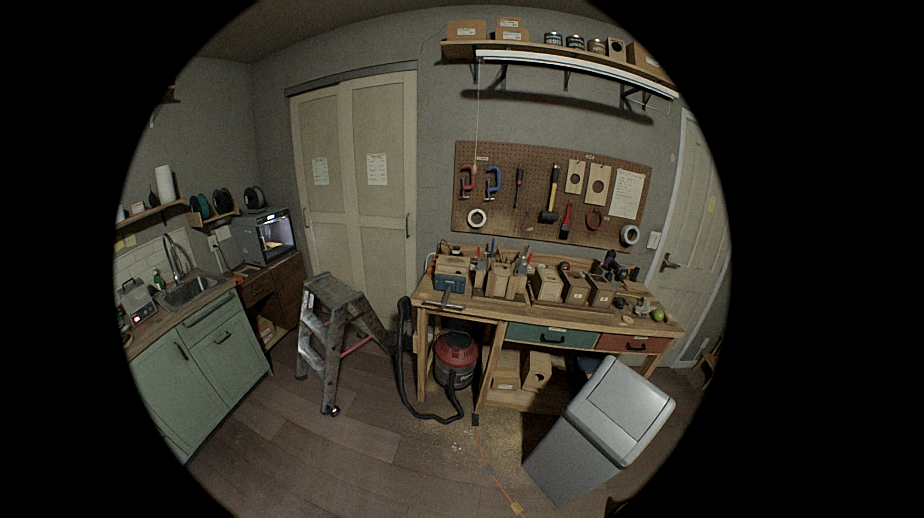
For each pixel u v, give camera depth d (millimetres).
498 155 1215
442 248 1552
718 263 970
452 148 1290
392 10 954
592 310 902
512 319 944
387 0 847
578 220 1231
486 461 1068
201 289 1196
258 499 741
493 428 1255
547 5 734
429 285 1152
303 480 913
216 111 1183
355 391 1502
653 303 952
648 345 828
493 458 1080
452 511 828
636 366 1537
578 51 724
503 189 1288
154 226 941
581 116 1008
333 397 1310
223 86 1153
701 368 1273
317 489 883
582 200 1178
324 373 1225
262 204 1589
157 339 698
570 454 714
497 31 807
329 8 849
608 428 592
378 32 1067
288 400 1373
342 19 994
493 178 1278
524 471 987
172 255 1098
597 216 1185
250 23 756
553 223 1284
